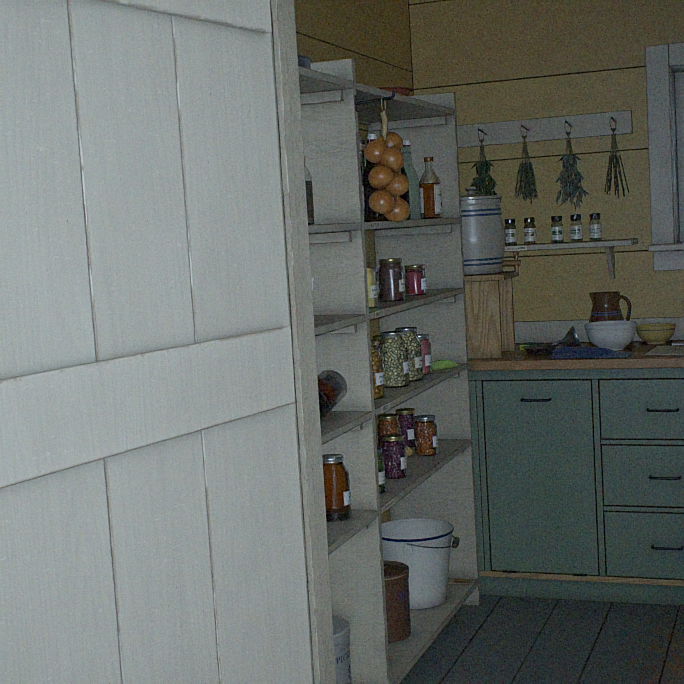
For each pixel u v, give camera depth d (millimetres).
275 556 1954
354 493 3313
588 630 4008
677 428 4082
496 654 3837
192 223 1765
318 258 3272
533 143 4673
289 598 1990
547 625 4082
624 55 4516
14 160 1459
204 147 1790
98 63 1589
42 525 1498
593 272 4647
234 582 1854
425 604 4023
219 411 1796
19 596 1464
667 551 4140
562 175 4546
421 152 4216
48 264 1508
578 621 4101
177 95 1738
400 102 3613
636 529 4170
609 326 4263
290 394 1966
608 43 4531
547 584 4357
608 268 4564
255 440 1905
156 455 1692
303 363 2079
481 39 4699
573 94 4598
